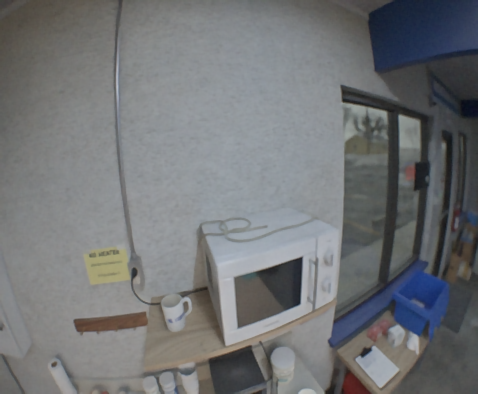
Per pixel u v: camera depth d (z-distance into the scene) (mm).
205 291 891
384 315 1424
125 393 757
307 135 1015
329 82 1027
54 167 635
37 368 626
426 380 1145
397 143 1457
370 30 1091
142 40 698
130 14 658
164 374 838
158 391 788
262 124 924
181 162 826
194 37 769
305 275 646
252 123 908
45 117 590
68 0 528
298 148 1005
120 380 805
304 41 944
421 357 1302
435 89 1591
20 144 550
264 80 900
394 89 1259
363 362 1081
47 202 636
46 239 646
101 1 597
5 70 444
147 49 712
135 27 677
